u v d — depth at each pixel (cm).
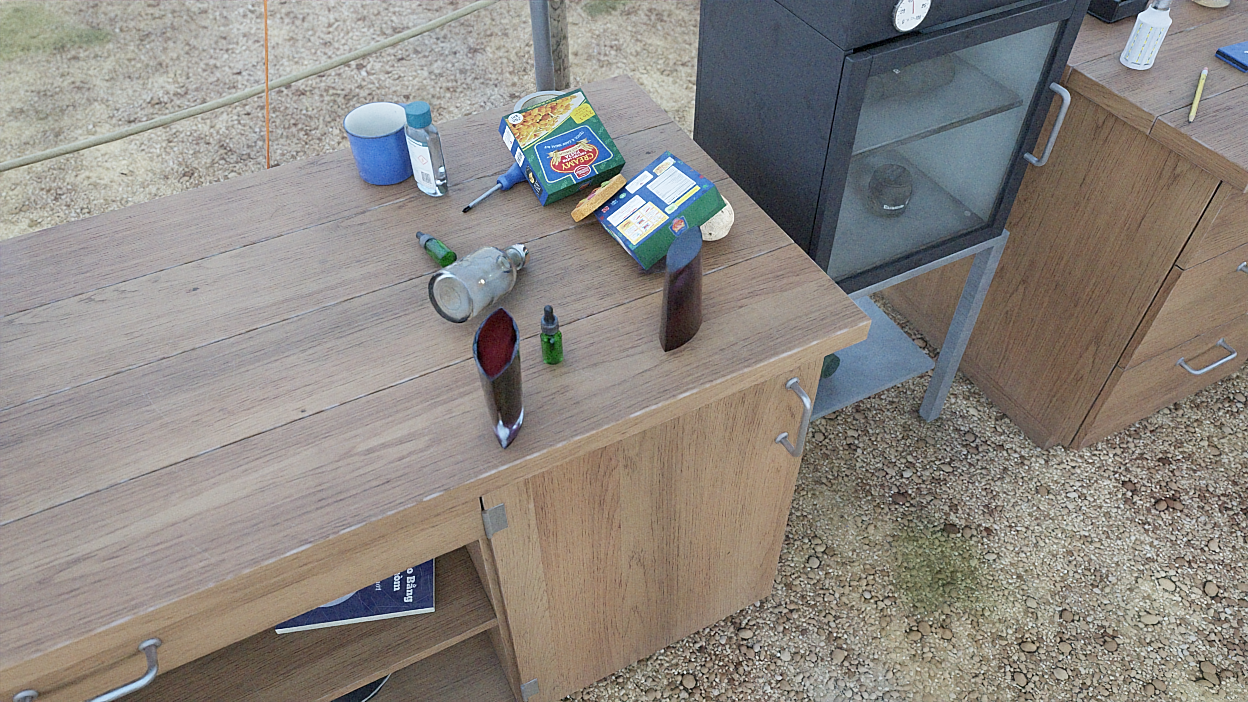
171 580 85.1
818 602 166.8
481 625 124.1
